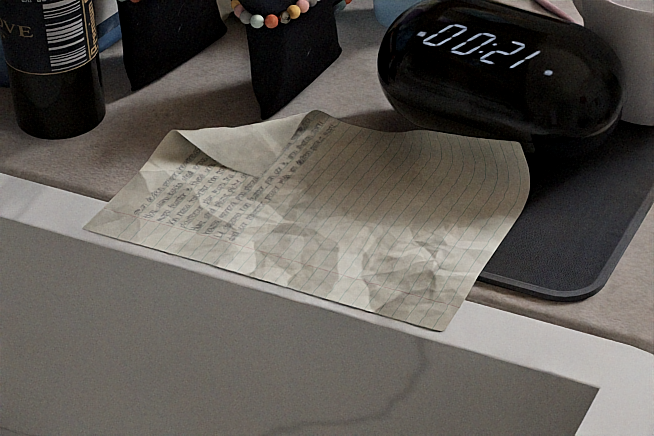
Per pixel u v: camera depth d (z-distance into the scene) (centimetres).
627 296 81.4
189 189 90.2
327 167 91.5
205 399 89.4
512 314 80.6
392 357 81.2
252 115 96.3
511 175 88.0
